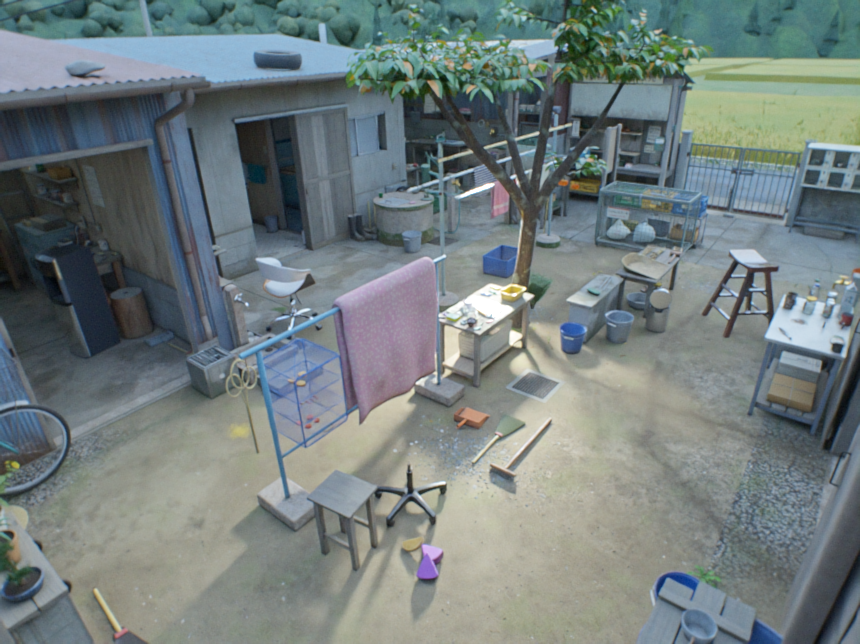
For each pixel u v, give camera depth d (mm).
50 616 2152
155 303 5673
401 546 3205
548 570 3030
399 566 3081
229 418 4361
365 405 3662
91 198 5722
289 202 9990
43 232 6047
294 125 7155
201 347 4885
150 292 5648
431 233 8145
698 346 5180
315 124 7356
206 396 4641
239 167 6664
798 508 3363
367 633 2727
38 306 6411
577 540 3208
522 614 2797
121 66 4093
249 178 8657
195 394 4677
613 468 3740
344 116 7715
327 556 3153
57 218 6147
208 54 7125
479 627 2741
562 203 9823
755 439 3960
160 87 3611
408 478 3394
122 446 4076
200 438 4143
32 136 3480
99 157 5211
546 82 8565
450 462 3842
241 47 7955
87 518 3442
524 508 3443
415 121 11946
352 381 3552
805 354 4700
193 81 3867
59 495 3628
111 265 5787
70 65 3477
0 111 3312
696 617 1526
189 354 5261
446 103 11322
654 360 4978
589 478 3662
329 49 8629
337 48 8822
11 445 3499
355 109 7890
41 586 2134
